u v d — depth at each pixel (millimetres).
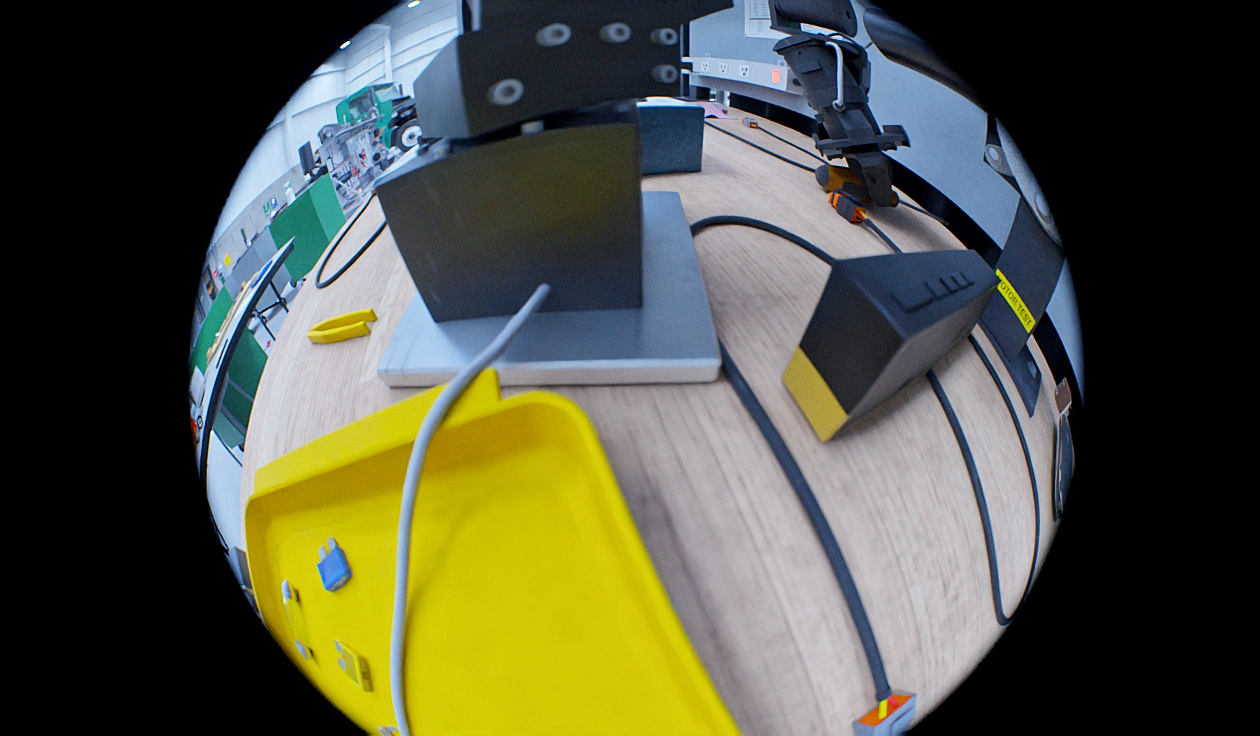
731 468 96
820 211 201
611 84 65
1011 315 100
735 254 158
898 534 76
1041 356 124
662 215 159
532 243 93
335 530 73
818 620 65
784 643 62
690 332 111
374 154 3223
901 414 103
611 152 71
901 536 75
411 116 4921
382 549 73
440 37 6020
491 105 51
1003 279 99
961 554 63
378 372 106
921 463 90
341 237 233
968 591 50
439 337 114
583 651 62
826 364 85
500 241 92
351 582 62
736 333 126
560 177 76
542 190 79
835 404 86
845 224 192
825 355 85
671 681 54
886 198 192
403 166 73
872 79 189
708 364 105
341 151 2226
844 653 55
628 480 95
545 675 56
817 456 96
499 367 105
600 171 75
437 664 52
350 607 56
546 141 66
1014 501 64
